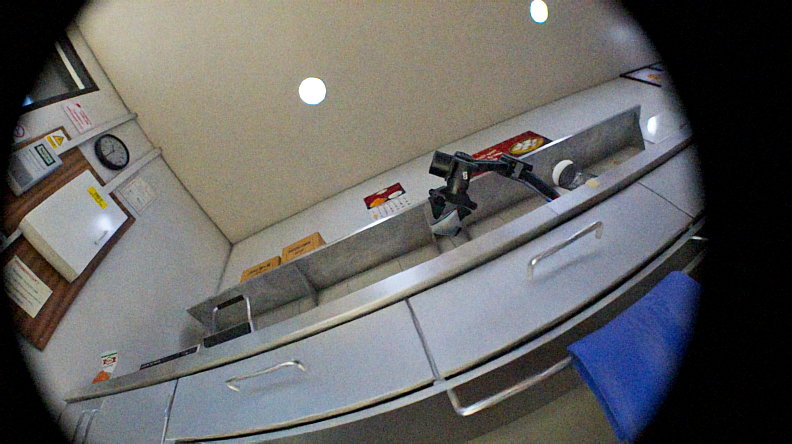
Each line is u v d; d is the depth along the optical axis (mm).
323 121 1922
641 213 337
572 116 1729
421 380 331
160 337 1237
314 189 2229
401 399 339
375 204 1899
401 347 381
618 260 311
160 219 1603
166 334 1287
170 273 1517
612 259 318
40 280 695
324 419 388
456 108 2002
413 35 1645
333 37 1591
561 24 1624
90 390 556
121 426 440
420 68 1790
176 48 1424
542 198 1278
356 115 1934
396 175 2101
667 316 208
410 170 2072
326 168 2140
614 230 347
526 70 1861
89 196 983
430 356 370
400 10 1533
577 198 408
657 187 348
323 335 454
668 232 286
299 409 363
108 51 1286
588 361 237
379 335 411
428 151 2188
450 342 355
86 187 976
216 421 390
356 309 446
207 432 377
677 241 282
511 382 378
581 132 1147
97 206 1019
